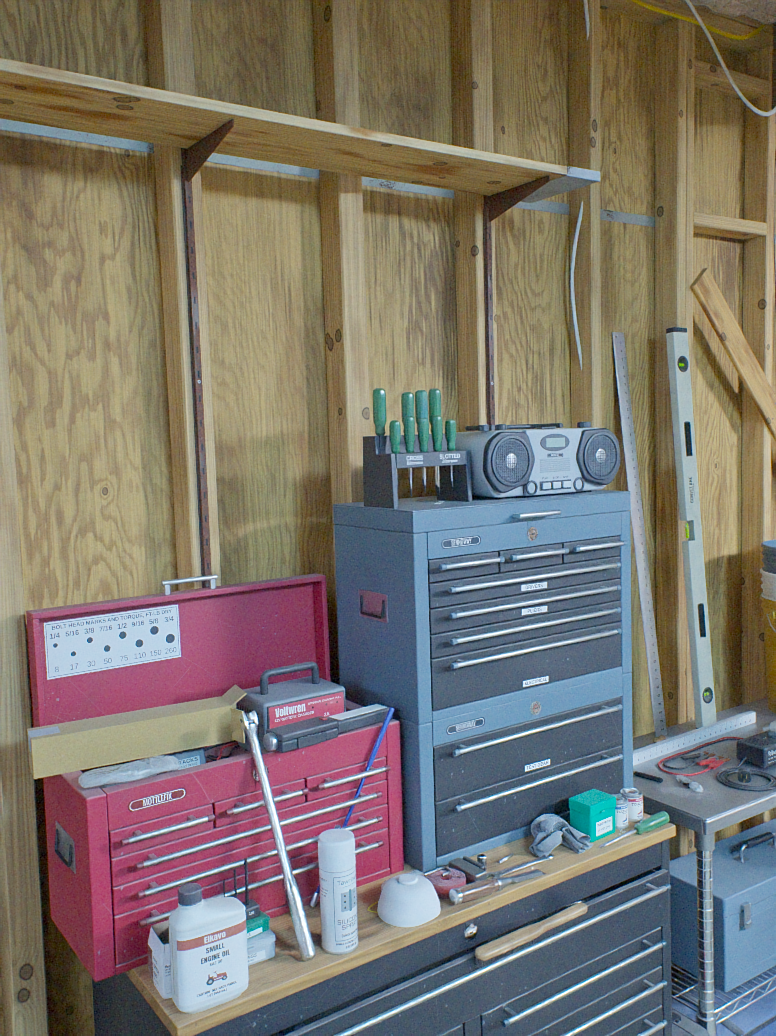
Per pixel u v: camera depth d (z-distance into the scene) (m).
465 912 1.796
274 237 2.185
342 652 2.136
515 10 2.557
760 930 2.518
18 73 1.535
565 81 2.675
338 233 2.190
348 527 2.075
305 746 1.780
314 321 2.257
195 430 2.001
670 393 2.847
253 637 2.078
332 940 1.654
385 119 2.340
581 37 2.626
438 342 2.472
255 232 2.157
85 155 1.933
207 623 2.015
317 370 2.269
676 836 3.031
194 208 1.977
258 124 1.807
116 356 1.991
